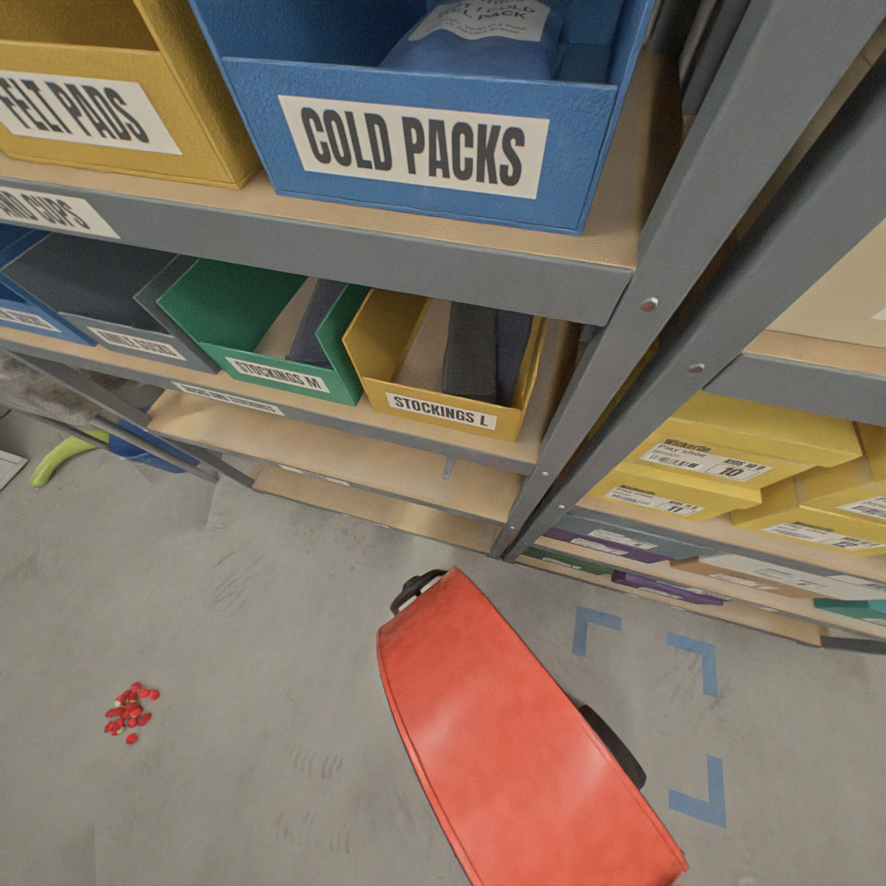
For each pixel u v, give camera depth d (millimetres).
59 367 706
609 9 334
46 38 270
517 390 503
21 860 932
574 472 456
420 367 503
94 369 591
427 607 678
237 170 234
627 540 705
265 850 932
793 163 226
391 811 964
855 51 110
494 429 444
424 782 447
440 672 540
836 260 161
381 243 219
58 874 919
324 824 954
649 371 278
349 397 476
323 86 174
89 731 1062
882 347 218
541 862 409
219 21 172
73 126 230
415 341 529
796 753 1005
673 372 248
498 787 437
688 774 988
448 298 244
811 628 1085
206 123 207
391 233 213
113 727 1028
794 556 503
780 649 1128
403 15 326
